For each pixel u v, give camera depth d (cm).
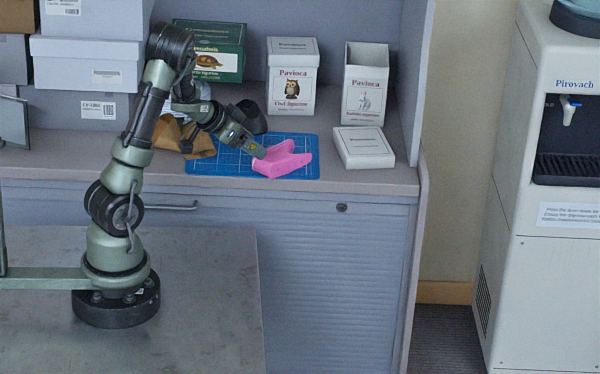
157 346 211.6
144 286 219.6
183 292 226.8
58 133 267.1
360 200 257.1
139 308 215.1
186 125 272.2
